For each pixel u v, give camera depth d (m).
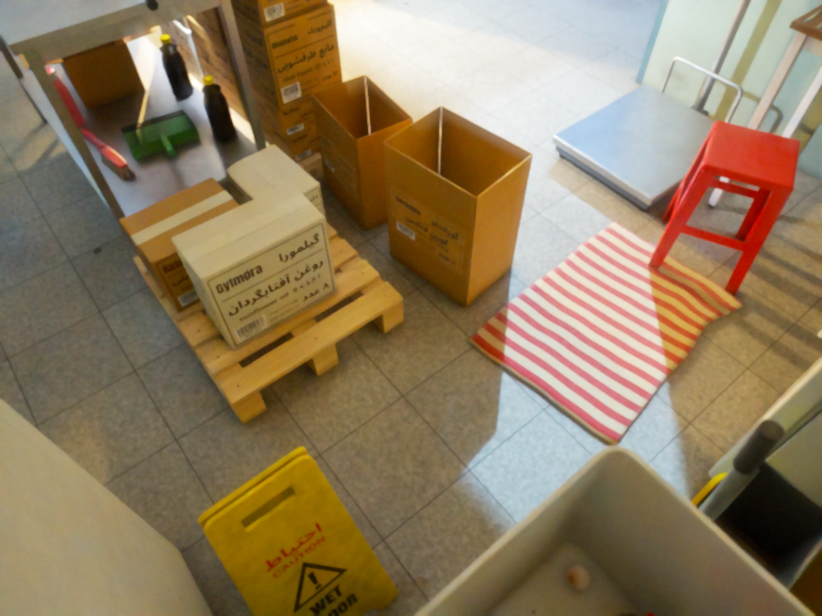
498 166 1.829
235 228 1.561
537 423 1.712
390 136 1.938
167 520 1.546
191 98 2.352
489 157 1.833
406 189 1.792
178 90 2.325
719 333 1.904
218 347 1.725
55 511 0.787
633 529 0.821
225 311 1.582
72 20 1.463
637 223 2.215
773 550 1.269
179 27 2.462
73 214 2.262
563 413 1.731
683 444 1.669
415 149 1.875
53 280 2.057
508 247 1.955
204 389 1.787
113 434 1.697
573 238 2.169
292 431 1.700
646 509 0.774
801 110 2.233
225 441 1.682
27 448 0.837
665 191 2.178
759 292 2.008
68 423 1.719
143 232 1.687
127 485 1.604
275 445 1.674
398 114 2.017
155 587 1.045
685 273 2.048
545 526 0.783
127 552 1.009
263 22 1.845
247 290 1.582
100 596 0.753
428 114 1.822
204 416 1.731
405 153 1.846
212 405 1.753
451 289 1.960
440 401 1.757
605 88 2.769
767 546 1.278
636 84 2.788
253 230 1.556
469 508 1.561
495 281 2.043
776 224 2.208
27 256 2.128
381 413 1.734
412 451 1.660
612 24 3.140
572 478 0.726
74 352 1.872
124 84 2.326
